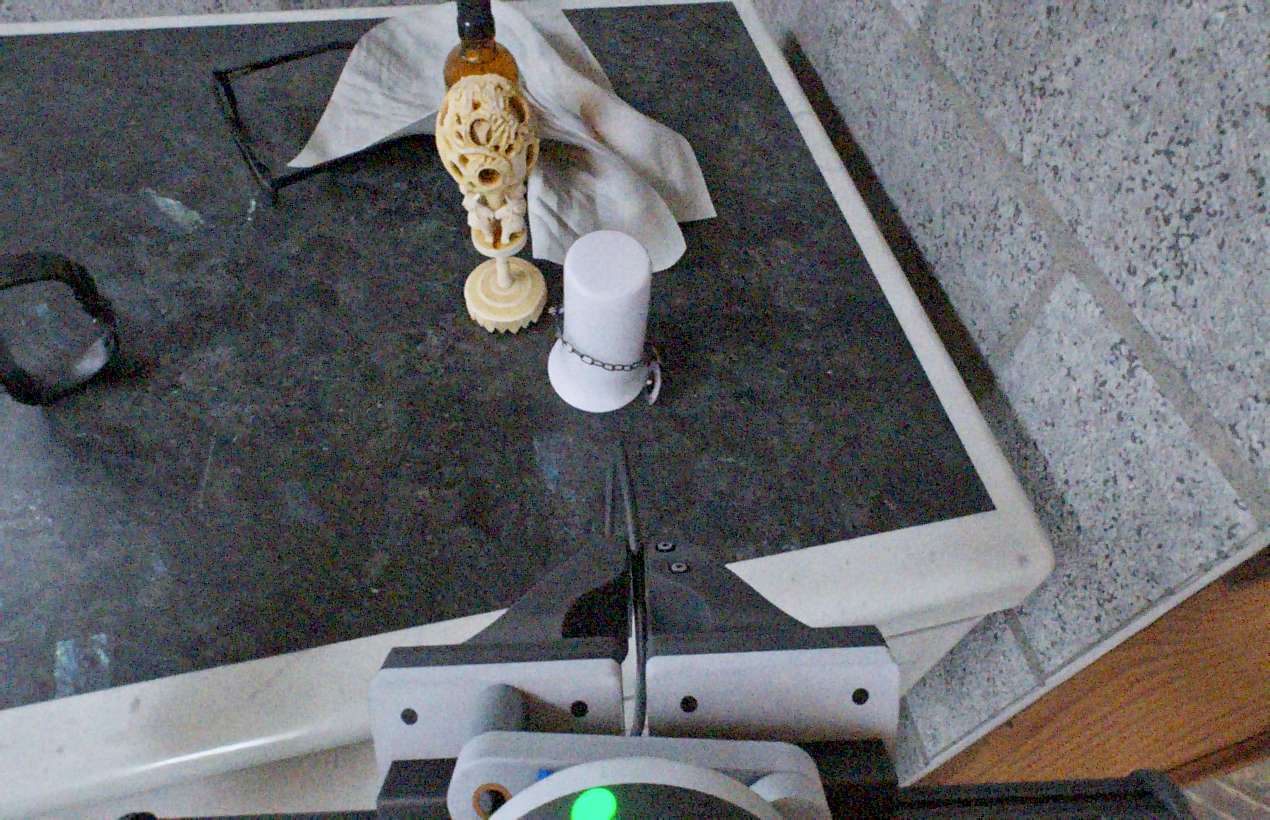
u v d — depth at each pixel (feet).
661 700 0.376
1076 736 1.747
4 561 1.131
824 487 1.312
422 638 1.109
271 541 1.180
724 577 0.534
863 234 1.728
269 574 1.148
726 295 1.576
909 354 1.513
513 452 1.309
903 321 1.570
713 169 1.830
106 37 1.983
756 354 1.484
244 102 1.857
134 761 0.997
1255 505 1.172
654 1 2.317
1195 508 1.275
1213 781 3.757
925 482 1.333
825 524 1.268
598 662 0.383
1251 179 1.117
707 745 0.329
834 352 1.502
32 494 1.199
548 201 1.615
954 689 2.097
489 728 0.343
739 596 0.505
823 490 1.308
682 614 0.531
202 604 1.114
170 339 1.403
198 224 1.590
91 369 1.328
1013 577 1.262
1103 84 1.364
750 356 1.480
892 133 2.090
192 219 1.598
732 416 1.389
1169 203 1.257
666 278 1.593
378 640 1.103
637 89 2.016
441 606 1.138
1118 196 1.358
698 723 0.380
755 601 0.497
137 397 1.321
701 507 1.271
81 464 1.236
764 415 1.396
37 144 1.707
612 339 1.234
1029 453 1.675
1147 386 1.344
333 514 1.215
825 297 1.593
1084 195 1.436
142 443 1.268
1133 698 1.563
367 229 1.618
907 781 2.518
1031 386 1.644
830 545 1.248
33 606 1.095
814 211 1.762
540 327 1.486
